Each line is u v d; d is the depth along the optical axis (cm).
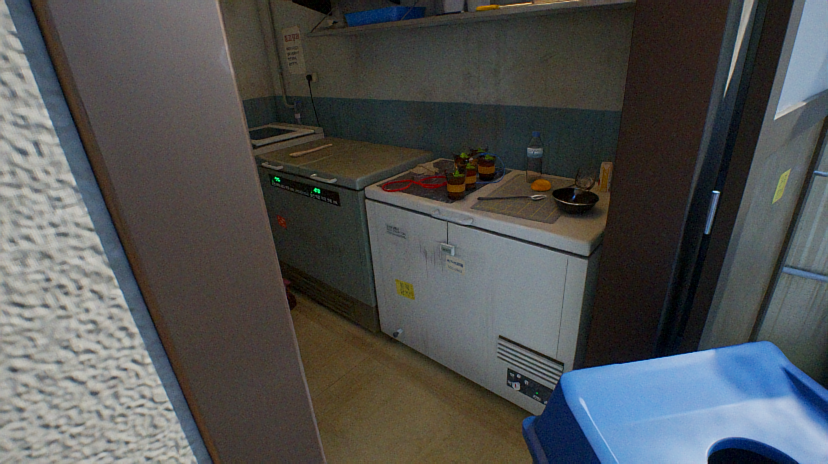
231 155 8.4
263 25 281.9
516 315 141.5
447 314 166.0
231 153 8.4
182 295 8.3
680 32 72.7
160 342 8.3
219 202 8.5
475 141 199.6
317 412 168.8
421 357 195.3
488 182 166.0
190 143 7.7
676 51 74.2
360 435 157.4
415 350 200.1
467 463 143.8
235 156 8.5
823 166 139.4
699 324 89.0
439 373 185.0
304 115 287.0
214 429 9.6
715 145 110.3
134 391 8.2
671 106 77.9
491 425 157.7
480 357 161.8
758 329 151.7
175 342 8.4
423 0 190.6
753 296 128.7
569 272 121.6
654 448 59.1
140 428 8.4
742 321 129.8
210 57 7.7
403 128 228.4
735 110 151.0
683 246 101.5
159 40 7.0
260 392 10.4
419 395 173.9
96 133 6.6
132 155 7.0
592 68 152.6
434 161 203.4
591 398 66.2
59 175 6.5
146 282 7.7
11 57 5.7
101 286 7.3
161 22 6.9
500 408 164.9
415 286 173.4
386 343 206.2
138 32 6.7
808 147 113.8
